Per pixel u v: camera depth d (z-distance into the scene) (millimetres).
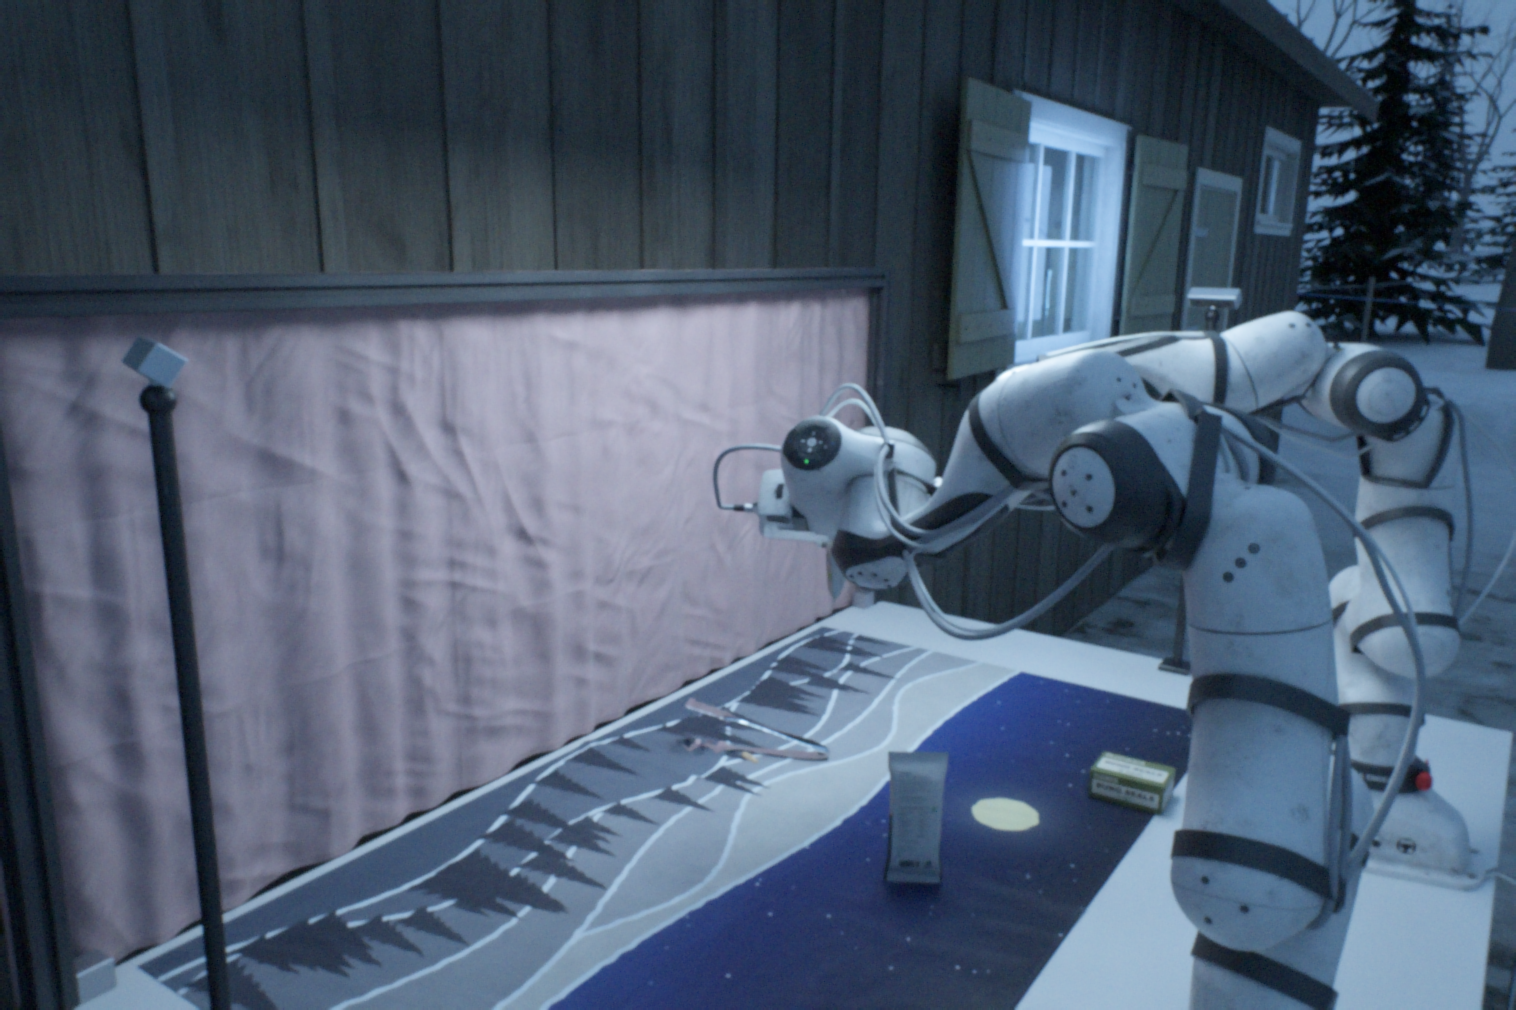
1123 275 5151
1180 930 1416
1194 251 6112
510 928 1396
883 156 3153
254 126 1635
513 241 2071
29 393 1168
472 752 1745
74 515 1225
